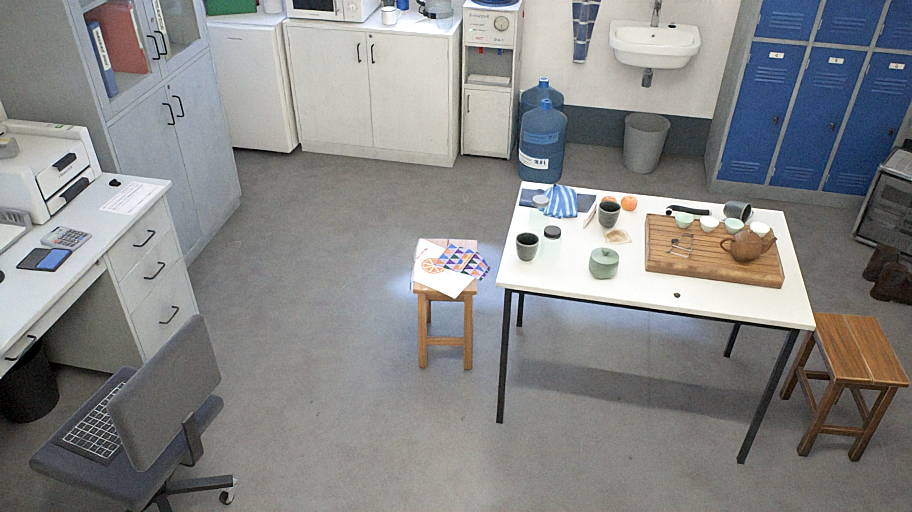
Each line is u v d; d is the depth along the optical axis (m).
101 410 2.210
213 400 2.250
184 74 3.248
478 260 2.862
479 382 2.929
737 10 3.896
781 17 3.445
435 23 3.960
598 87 4.340
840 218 3.912
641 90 4.292
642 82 4.013
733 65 3.843
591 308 3.301
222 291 3.394
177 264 2.942
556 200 2.640
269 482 2.536
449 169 4.328
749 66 3.623
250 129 4.360
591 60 4.248
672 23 3.945
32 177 2.423
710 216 2.603
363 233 3.783
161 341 2.897
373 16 4.055
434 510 2.448
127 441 1.793
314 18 3.978
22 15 2.512
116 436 2.129
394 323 3.216
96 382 2.918
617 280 2.301
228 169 3.779
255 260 3.591
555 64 4.312
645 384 2.920
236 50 4.049
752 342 3.119
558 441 2.687
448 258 2.866
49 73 2.642
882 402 2.413
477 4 3.889
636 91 4.303
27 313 2.134
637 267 2.356
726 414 2.791
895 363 2.397
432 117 4.145
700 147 4.429
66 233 2.440
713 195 4.099
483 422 2.760
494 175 4.272
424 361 2.970
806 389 2.628
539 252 2.422
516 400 2.851
